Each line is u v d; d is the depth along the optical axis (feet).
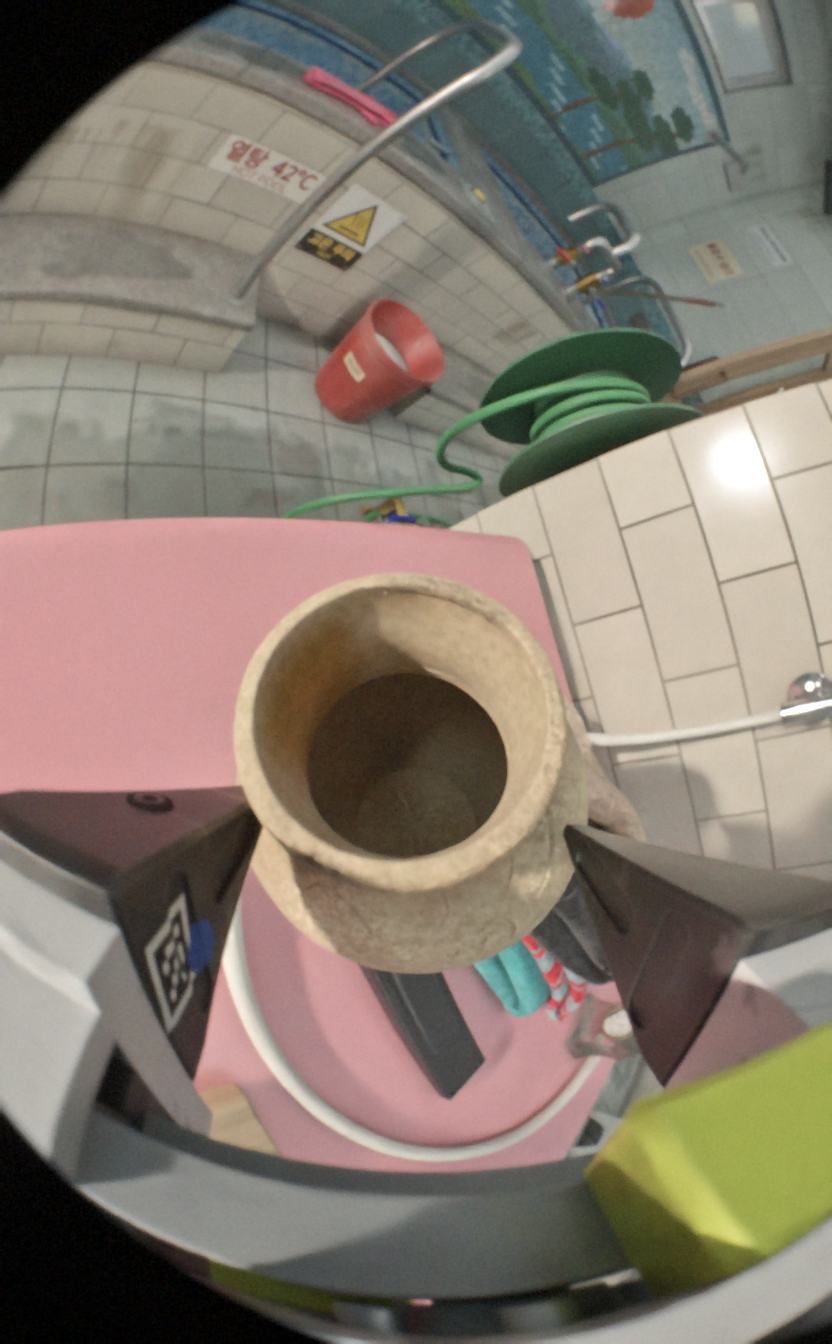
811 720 1.418
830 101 2.449
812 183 5.334
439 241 2.849
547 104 3.521
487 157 4.579
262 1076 0.396
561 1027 1.143
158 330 1.650
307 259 2.436
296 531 0.821
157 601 0.527
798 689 1.535
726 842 1.789
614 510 1.776
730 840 1.779
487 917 0.278
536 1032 1.038
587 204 6.500
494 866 0.287
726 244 6.936
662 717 1.834
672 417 1.731
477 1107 0.738
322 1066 0.503
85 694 0.388
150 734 0.480
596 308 8.265
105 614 0.436
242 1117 0.287
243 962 0.464
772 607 1.569
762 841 1.715
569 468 2.092
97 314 1.104
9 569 0.269
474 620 0.292
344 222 2.196
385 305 3.198
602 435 1.776
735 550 1.596
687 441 1.594
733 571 1.613
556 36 1.846
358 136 1.350
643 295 4.912
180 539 0.576
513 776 0.283
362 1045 0.598
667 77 2.812
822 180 5.136
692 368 5.877
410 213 2.386
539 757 0.247
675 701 1.799
